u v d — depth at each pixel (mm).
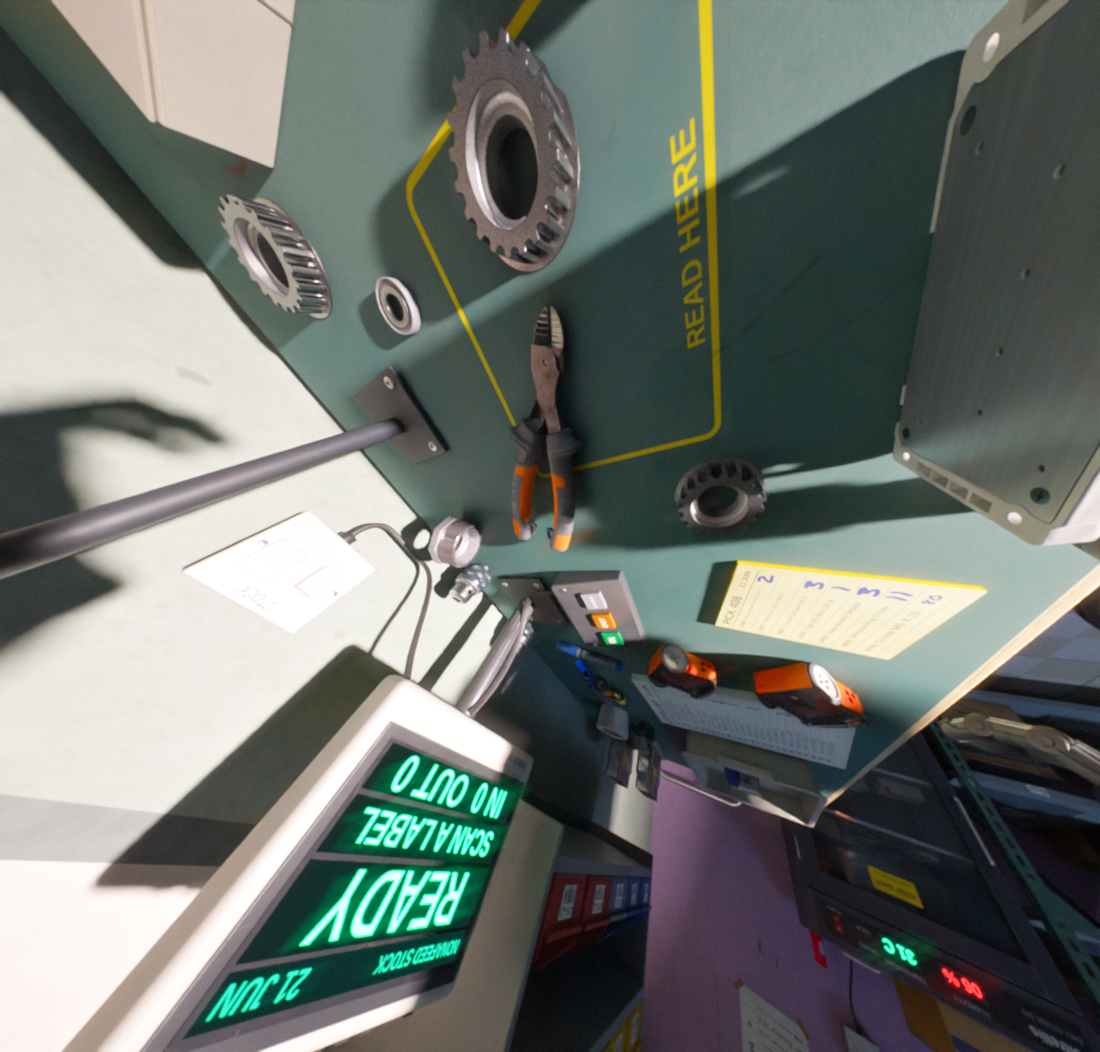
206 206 180
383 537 329
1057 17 57
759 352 131
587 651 448
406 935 183
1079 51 55
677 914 1154
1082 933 679
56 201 170
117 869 172
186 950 113
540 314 148
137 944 176
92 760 168
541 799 563
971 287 85
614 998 453
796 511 176
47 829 155
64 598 164
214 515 216
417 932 189
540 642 519
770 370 134
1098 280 59
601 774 864
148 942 179
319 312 201
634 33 89
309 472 271
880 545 171
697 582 254
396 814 183
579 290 139
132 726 180
